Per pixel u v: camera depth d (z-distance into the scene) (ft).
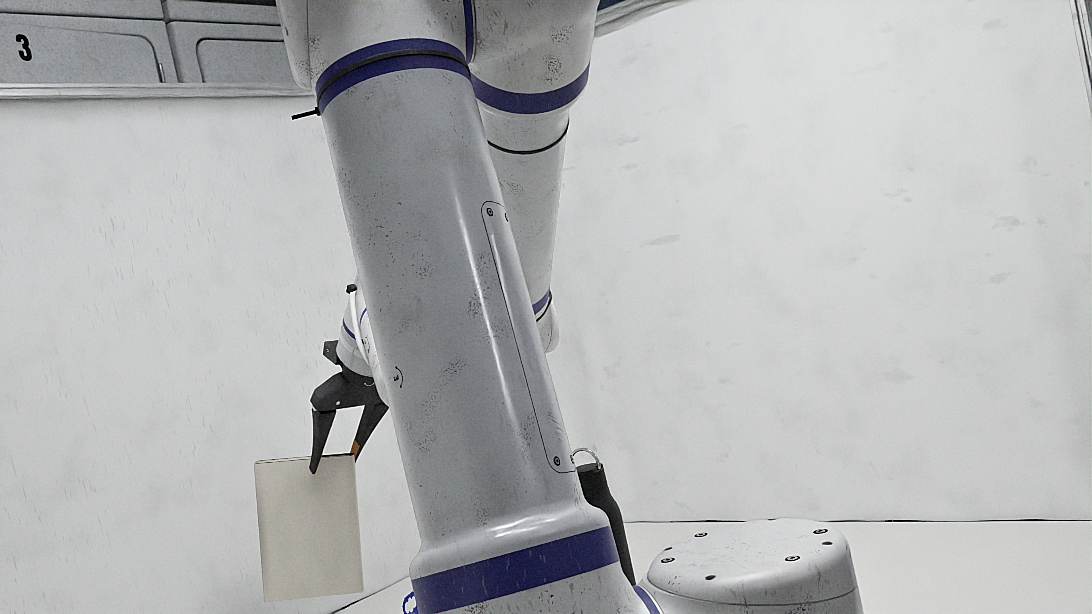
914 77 5.356
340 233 6.769
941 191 5.365
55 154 5.437
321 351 6.540
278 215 6.446
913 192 5.448
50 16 6.482
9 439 5.071
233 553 5.904
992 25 5.078
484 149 2.804
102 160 5.619
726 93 6.021
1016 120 5.080
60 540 5.178
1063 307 5.091
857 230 5.675
